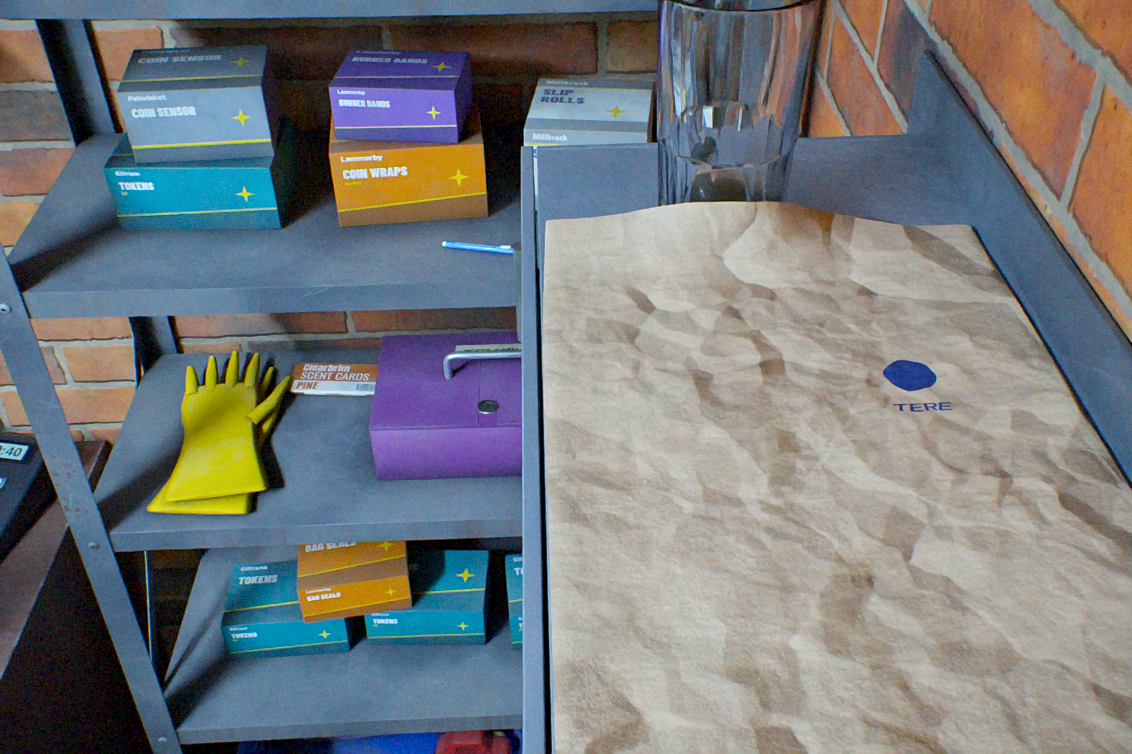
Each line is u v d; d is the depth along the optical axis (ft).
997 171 2.202
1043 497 1.692
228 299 4.018
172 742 5.460
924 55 2.599
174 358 5.550
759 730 1.390
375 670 5.661
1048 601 1.541
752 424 1.824
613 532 1.643
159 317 5.454
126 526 4.686
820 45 3.622
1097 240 1.865
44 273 4.070
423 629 5.705
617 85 4.449
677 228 2.154
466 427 4.706
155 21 4.663
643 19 4.717
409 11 3.438
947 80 2.491
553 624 1.515
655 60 4.822
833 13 3.457
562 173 2.476
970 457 1.759
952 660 1.468
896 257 2.186
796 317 2.047
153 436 5.111
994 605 1.536
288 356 5.552
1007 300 2.072
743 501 1.690
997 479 1.722
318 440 5.076
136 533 4.667
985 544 1.621
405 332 5.599
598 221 2.204
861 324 2.029
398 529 4.708
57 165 5.022
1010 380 1.901
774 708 1.414
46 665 5.268
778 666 1.462
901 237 2.230
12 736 4.946
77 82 4.764
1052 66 2.012
